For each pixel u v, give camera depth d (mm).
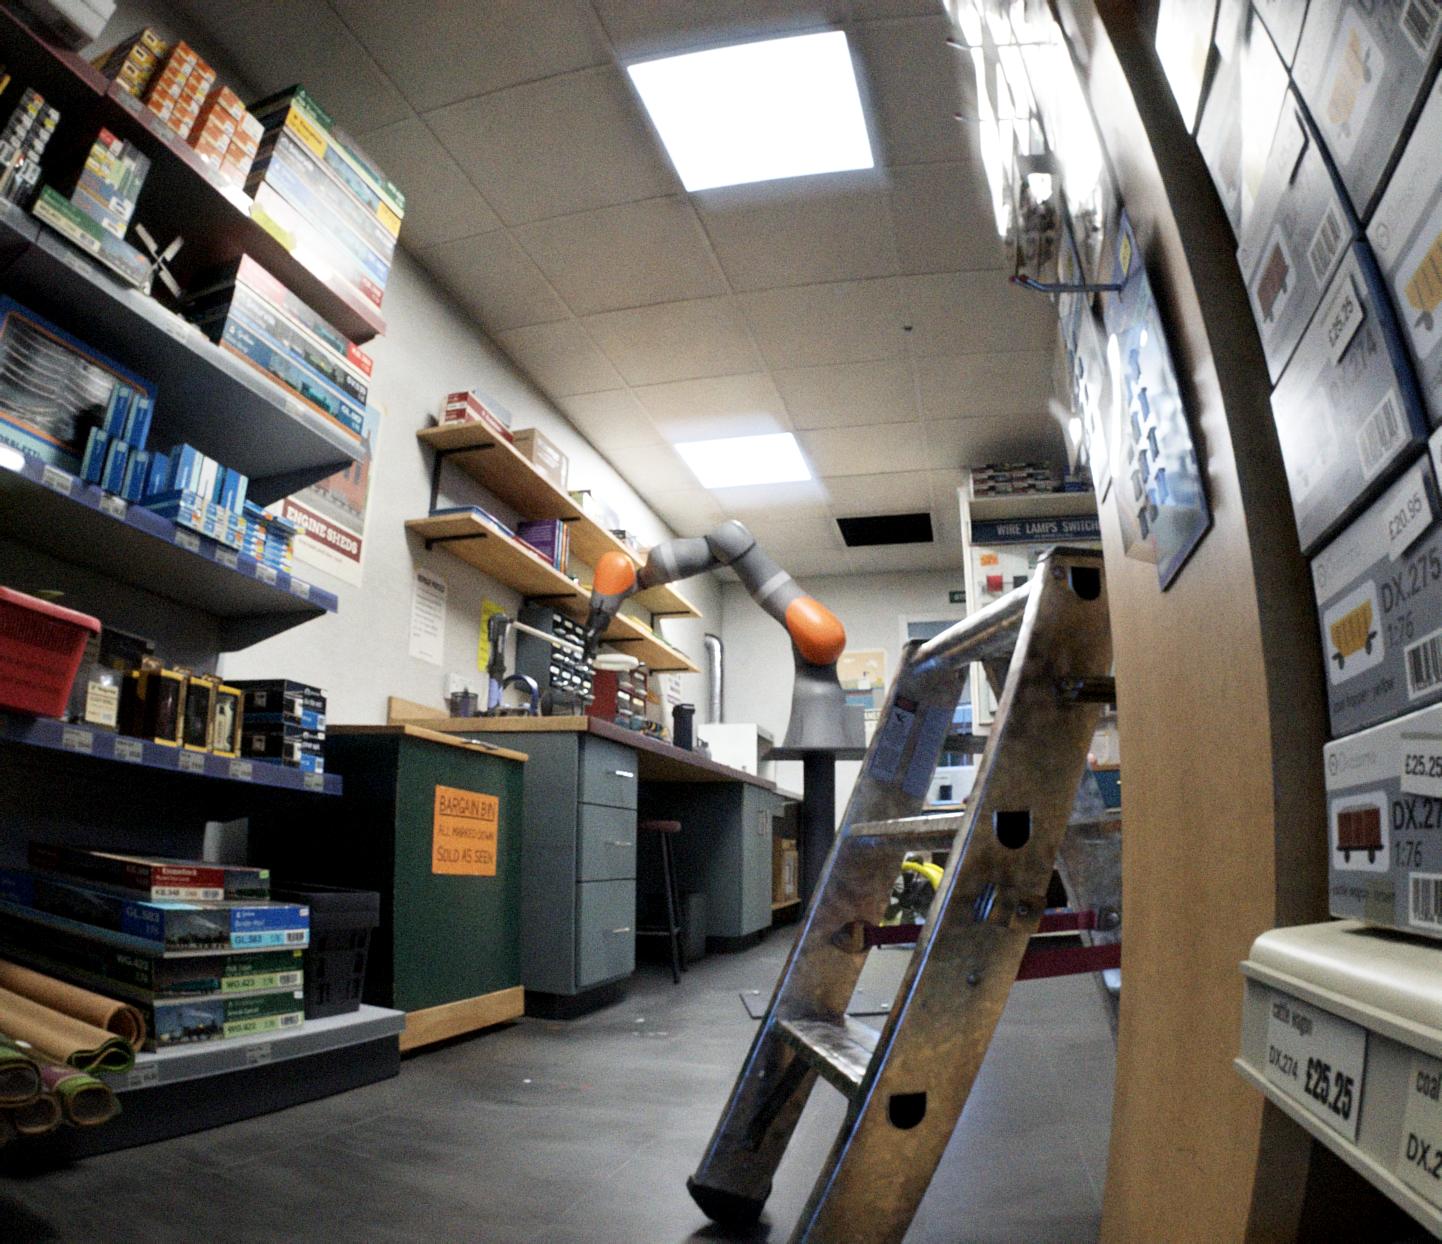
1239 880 260
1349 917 161
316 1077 1407
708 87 2191
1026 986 2853
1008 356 3558
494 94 2187
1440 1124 83
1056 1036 2030
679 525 5652
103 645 1560
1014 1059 1837
